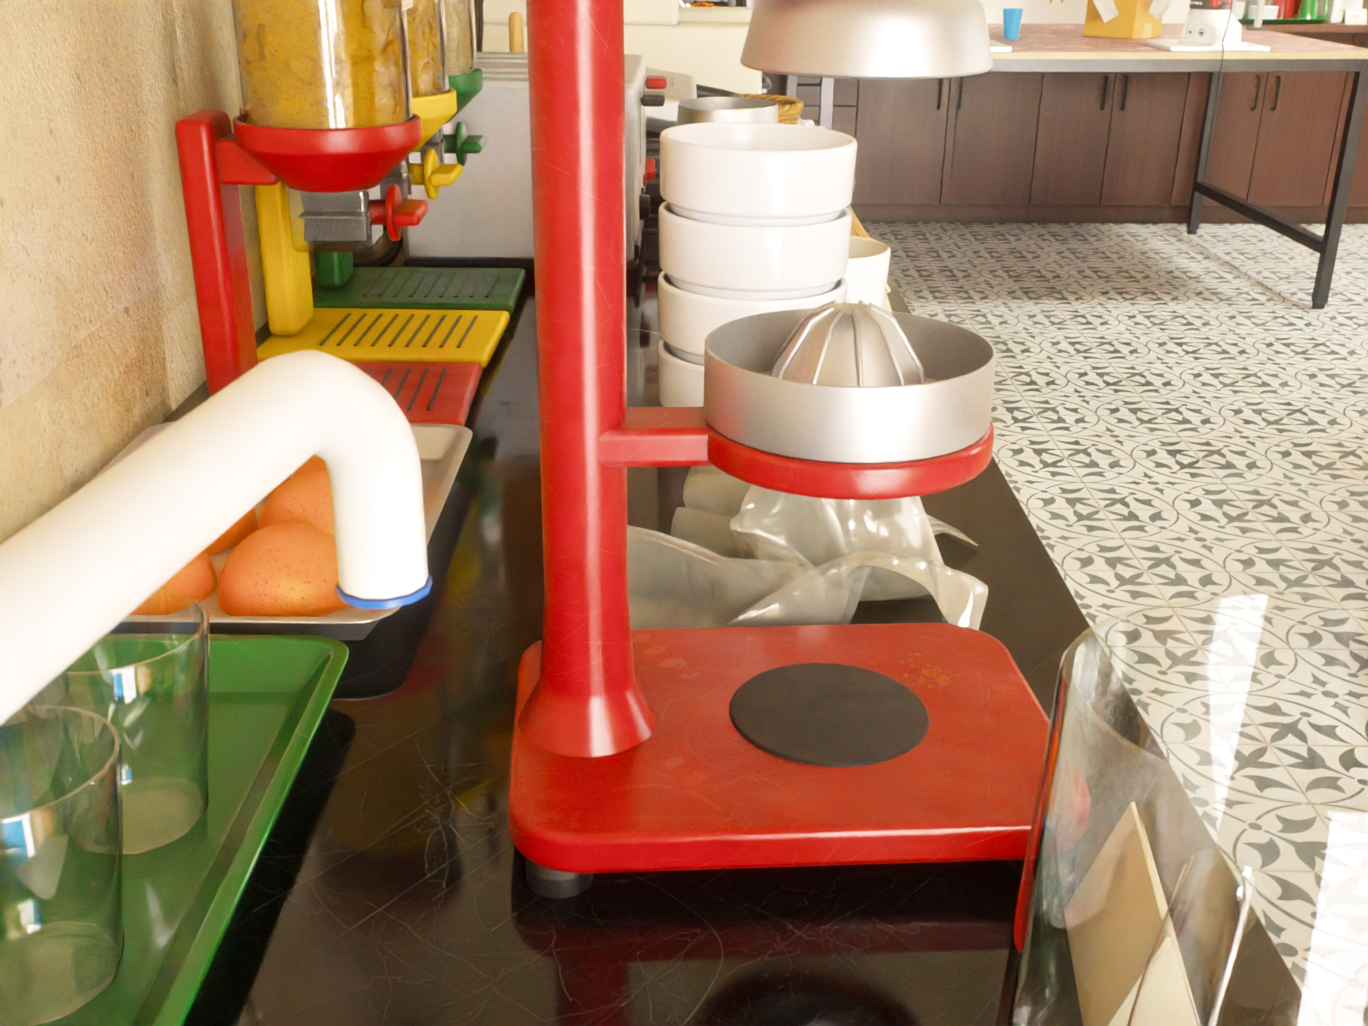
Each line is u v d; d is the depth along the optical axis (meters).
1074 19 5.757
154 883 0.546
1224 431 3.731
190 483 0.202
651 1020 0.486
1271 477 3.426
